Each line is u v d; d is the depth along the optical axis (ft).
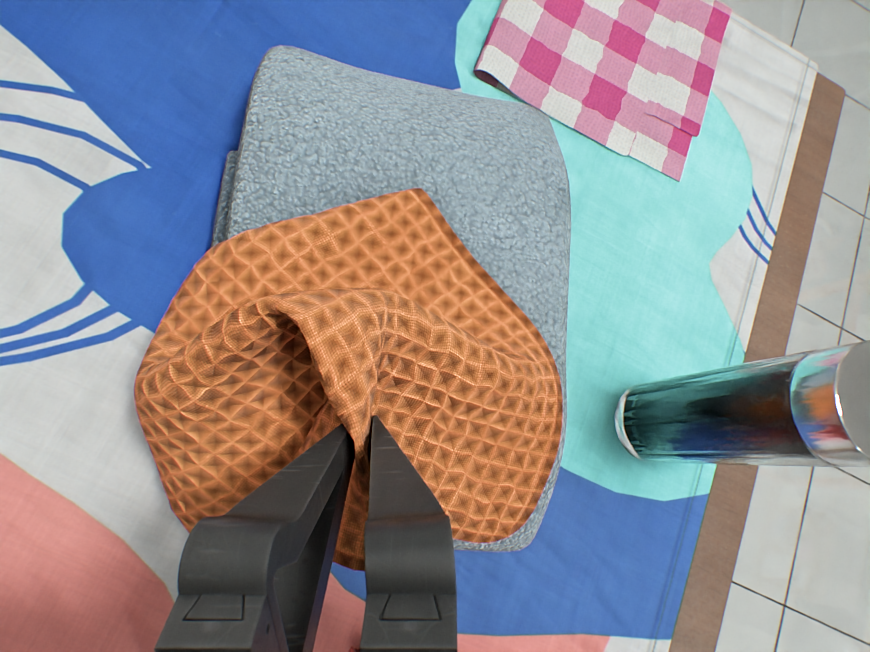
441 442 0.802
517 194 0.956
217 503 0.772
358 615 0.913
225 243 0.800
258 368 0.702
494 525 0.858
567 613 0.995
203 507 0.776
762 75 1.379
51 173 0.940
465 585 0.963
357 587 0.921
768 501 3.911
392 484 0.528
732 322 1.207
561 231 0.968
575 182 1.184
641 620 1.024
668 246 1.208
